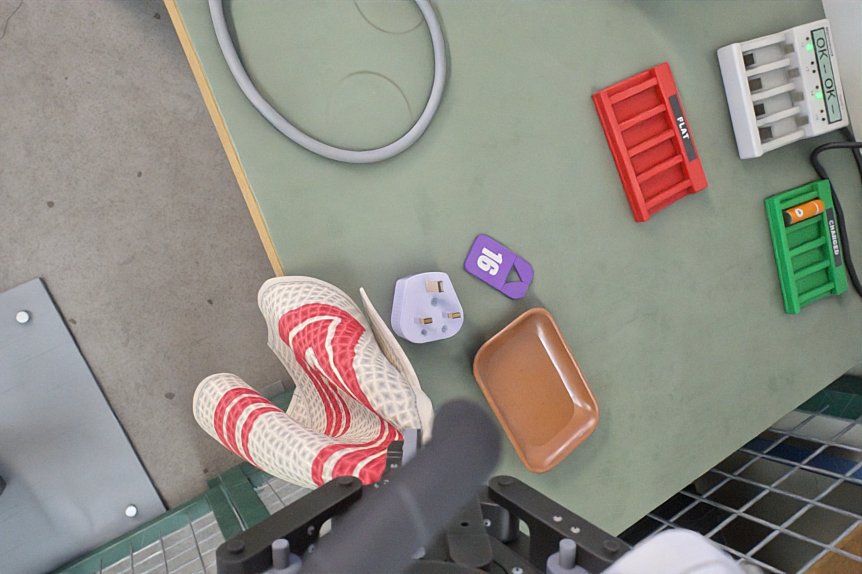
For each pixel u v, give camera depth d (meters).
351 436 0.423
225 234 1.326
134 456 1.252
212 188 1.314
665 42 0.619
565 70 0.574
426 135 0.520
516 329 0.549
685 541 0.096
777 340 0.687
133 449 1.253
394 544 0.061
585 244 0.585
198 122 1.301
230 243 1.330
